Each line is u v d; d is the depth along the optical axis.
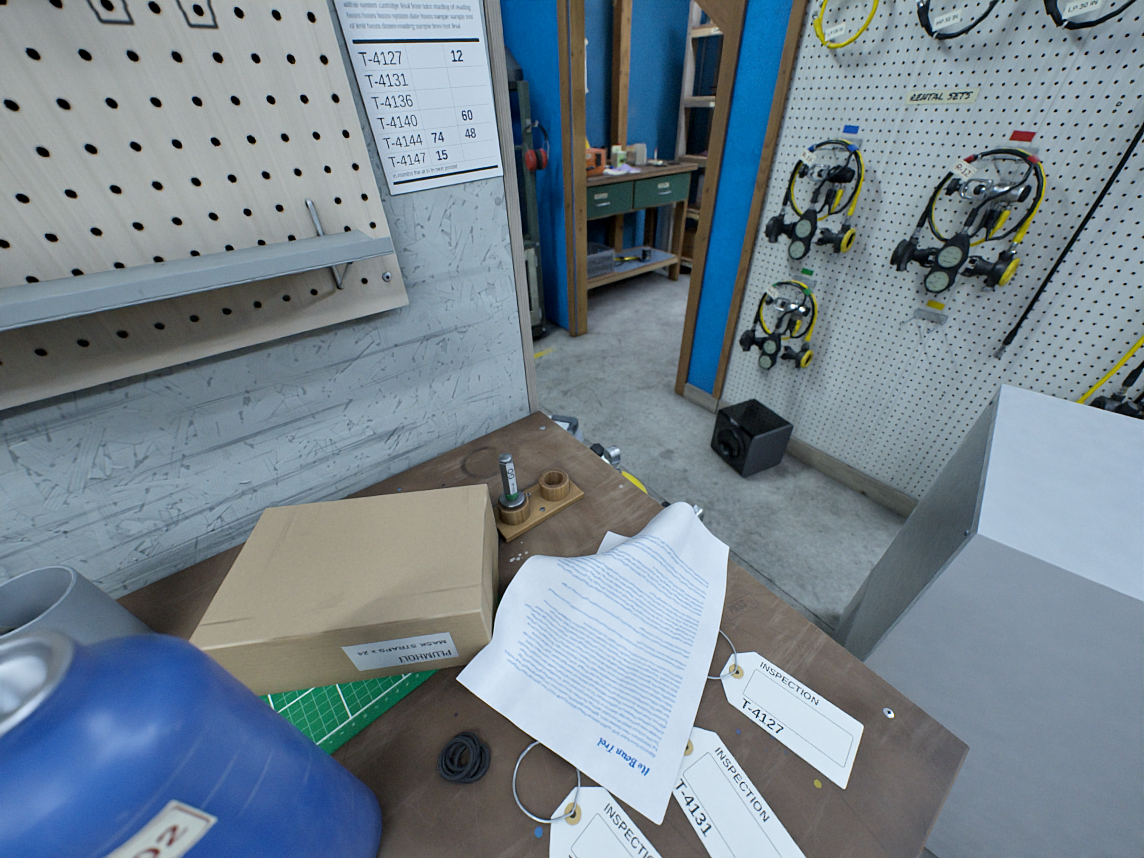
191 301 0.384
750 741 0.366
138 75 0.308
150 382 0.413
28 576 0.373
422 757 0.361
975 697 0.683
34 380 0.348
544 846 0.317
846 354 1.627
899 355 1.490
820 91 1.367
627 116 3.401
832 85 1.337
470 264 0.554
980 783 0.760
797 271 1.646
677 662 0.414
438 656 0.396
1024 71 1.039
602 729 0.373
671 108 3.619
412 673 0.411
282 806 0.216
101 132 0.310
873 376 1.584
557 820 0.326
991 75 1.081
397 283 0.486
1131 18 0.903
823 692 0.394
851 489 1.813
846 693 0.393
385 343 0.535
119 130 0.315
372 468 0.608
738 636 0.436
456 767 0.347
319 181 0.400
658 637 0.432
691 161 3.443
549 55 2.171
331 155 0.396
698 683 0.399
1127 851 0.644
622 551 0.433
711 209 1.798
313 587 0.379
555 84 2.217
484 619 0.371
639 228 4.035
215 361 0.437
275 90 0.354
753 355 1.947
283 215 0.395
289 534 0.426
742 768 0.351
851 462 1.785
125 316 0.363
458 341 0.596
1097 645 0.536
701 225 1.864
